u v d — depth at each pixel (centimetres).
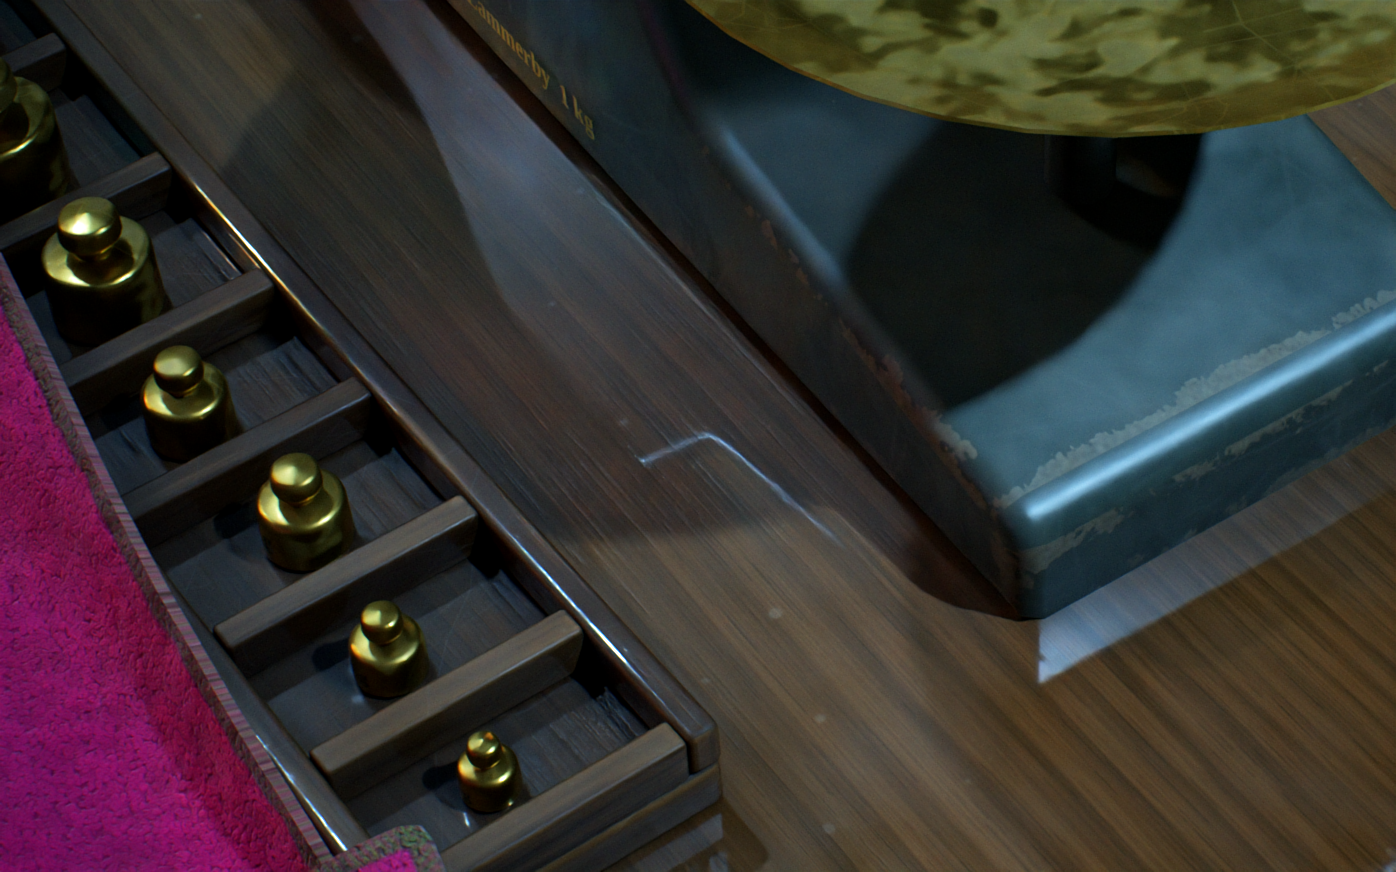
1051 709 48.2
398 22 60.4
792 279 51.3
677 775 45.7
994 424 49.1
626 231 56.1
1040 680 48.6
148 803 46.4
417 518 48.5
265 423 50.0
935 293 50.5
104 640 47.8
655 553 50.5
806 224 51.1
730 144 52.0
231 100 58.8
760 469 51.9
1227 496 50.7
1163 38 44.2
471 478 49.2
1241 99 42.5
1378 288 51.5
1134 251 51.5
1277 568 50.3
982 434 48.9
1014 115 42.0
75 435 48.5
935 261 50.9
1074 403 49.5
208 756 46.0
